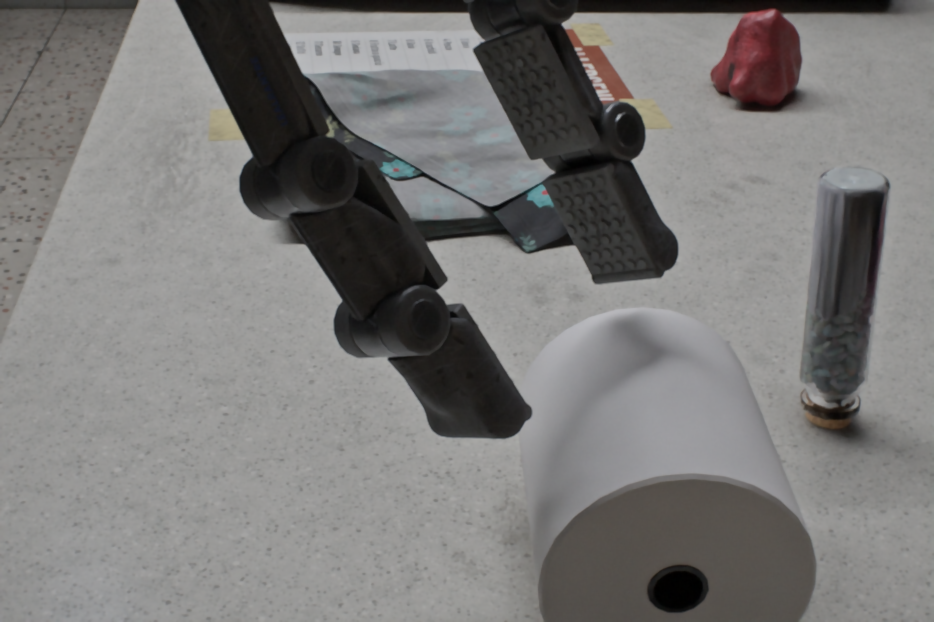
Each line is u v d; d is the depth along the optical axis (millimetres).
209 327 498
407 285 305
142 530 396
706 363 361
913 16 852
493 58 347
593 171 348
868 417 458
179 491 412
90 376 467
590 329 377
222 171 619
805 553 325
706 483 314
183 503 407
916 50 795
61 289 519
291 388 464
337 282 305
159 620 364
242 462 426
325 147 291
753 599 332
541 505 340
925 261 559
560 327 504
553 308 517
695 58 772
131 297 515
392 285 304
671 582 340
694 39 801
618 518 318
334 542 394
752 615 334
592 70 748
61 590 373
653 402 340
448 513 407
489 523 403
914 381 478
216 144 645
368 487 417
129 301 513
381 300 307
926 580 386
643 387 346
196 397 457
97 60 3499
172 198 592
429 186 584
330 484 418
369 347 311
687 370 354
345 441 437
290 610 368
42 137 3051
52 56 3516
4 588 373
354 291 304
